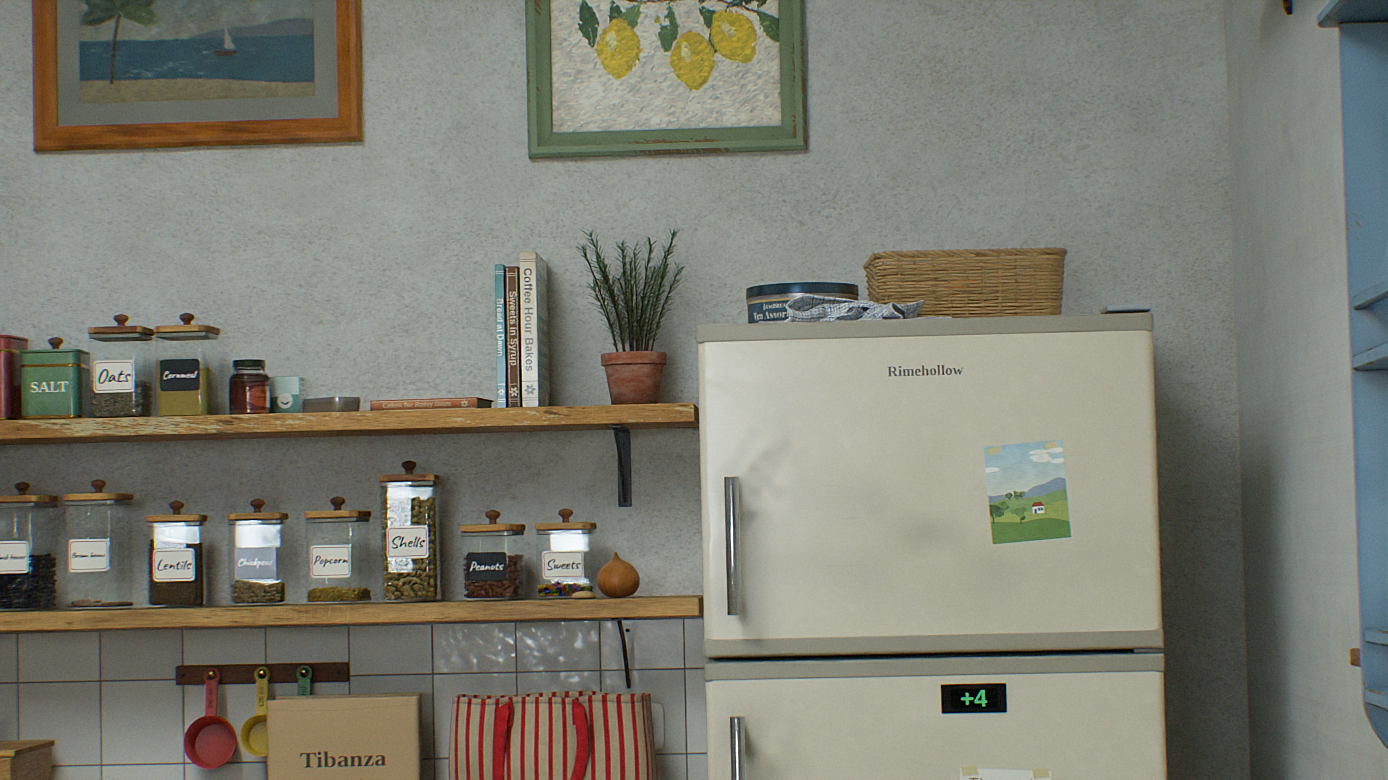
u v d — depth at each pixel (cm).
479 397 506.9
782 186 506.1
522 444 506.1
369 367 508.2
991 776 430.0
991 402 433.1
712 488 434.6
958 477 432.8
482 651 503.7
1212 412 500.0
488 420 482.5
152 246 511.5
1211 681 497.5
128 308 511.1
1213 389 500.2
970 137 504.9
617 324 506.3
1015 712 430.4
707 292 505.8
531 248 507.9
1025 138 504.3
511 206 508.5
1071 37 504.9
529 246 507.9
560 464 505.5
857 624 432.3
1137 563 430.6
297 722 481.4
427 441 507.0
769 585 433.4
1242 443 495.2
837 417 434.2
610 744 475.6
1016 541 431.7
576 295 507.0
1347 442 392.2
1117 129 503.6
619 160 507.9
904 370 434.0
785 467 434.2
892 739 431.1
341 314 509.0
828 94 506.6
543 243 507.8
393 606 481.6
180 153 512.1
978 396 433.3
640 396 489.1
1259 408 474.0
